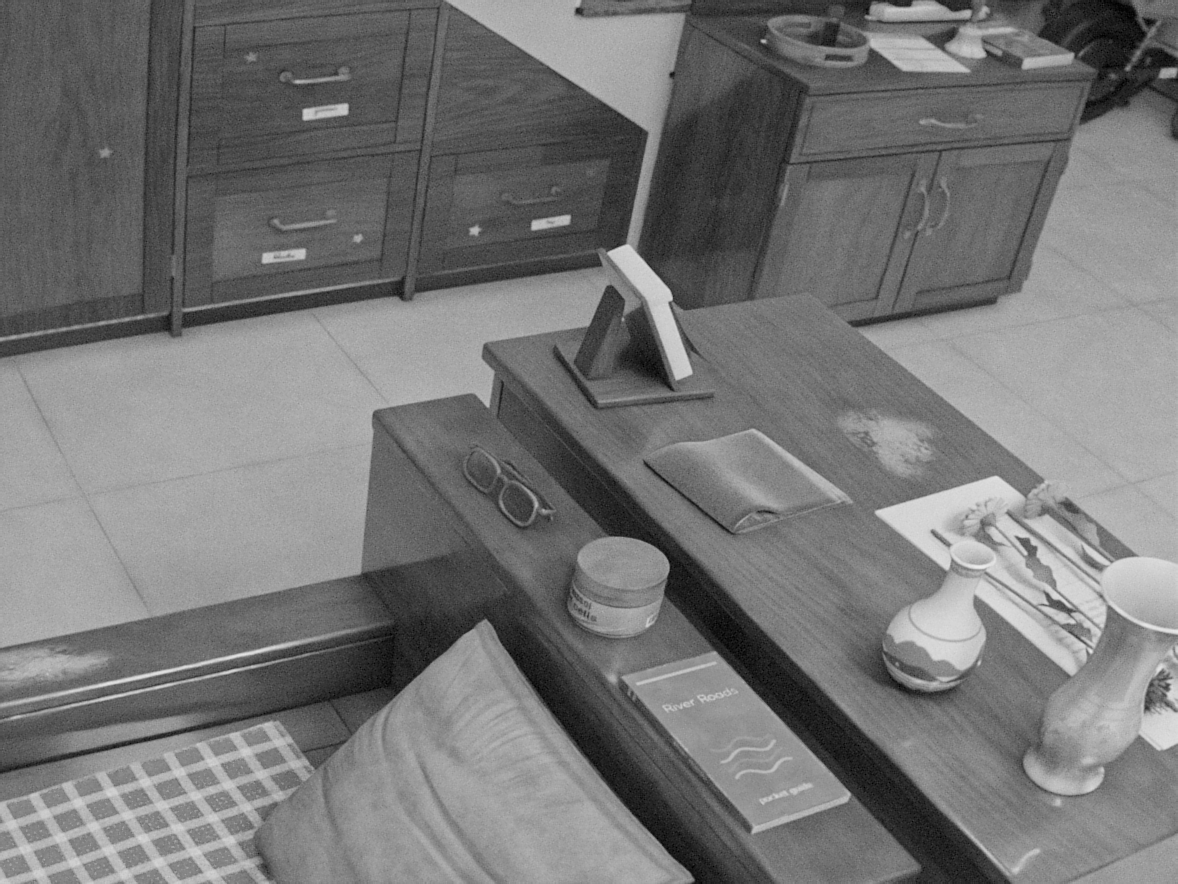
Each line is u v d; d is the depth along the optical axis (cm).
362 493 289.3
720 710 144.9
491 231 345.4
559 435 180.1
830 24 315.3
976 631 144.1
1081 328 374.7
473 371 327.0
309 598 191.2
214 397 308.7
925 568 164.6
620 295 180.0
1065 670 153.3
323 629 187.0
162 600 258.8
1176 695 151.4
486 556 163.2
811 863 131.7
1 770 175.8
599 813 144.1
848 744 148.7
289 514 281.8
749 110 318.6
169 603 258.5
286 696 189.9
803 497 171.5
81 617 252.7
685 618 157.0
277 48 293.3
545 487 172.0
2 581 257.1
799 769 139.5
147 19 276.9
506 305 350.4
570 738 155.3
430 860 146.2
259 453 295.5
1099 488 318.6
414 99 314.3
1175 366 365.4
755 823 133.5
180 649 180.9
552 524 166.8
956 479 178.9
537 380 185.6
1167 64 478.3
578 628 153.8
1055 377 353.6
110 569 263.4
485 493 169.9
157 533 272.8
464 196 336.0
